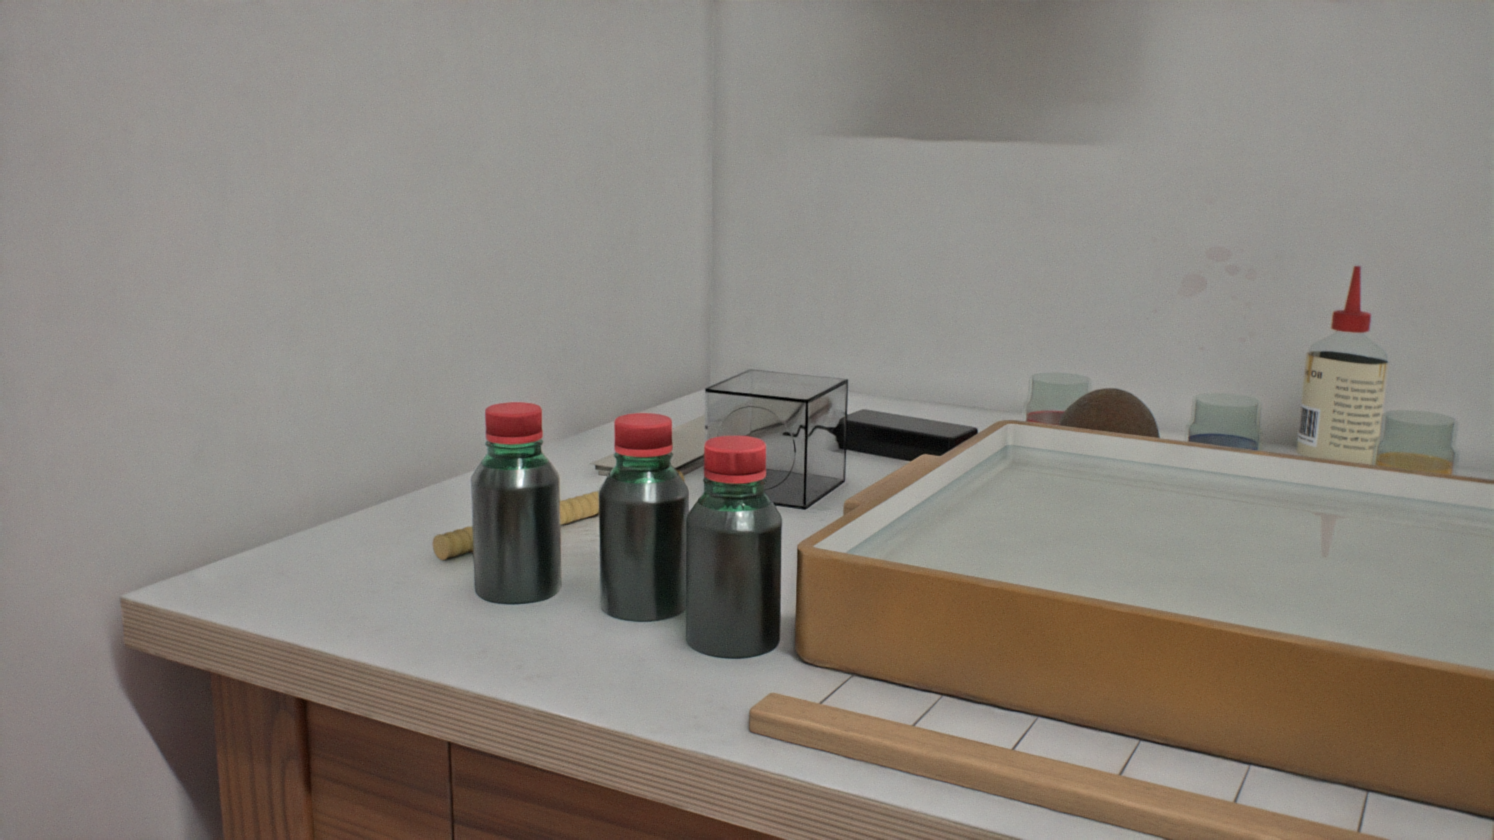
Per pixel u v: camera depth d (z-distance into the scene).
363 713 0.691
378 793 0.750
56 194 0.738
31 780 0.767
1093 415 0.968
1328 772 0.571
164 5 0.782
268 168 0.861
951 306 1.247
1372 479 0.835
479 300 1.055
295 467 0.911
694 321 1.342
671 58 1.250
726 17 1.297
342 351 0.935
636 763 0.613
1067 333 1.201
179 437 0.826
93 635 0.790
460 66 1.004
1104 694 0.611
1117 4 1.128
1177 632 0.590
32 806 0.769
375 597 0.769
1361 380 1.011
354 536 0.872
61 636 0.772
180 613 0.744
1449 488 0.815
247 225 0.852
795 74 1.275
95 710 0.798
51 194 0.735
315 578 0.797
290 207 0.880
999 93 1.188
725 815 0.595
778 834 0.584
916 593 0.645
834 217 1.284
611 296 1.211
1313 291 1.099
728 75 1.308
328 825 0.775
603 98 1.165
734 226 1.336
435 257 1.005
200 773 0.871
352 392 0.948
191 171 0.811
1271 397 1.130
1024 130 1.184
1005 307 1.223
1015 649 0.627
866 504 0.746
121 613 0.769
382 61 0.936
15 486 0.737
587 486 0.988
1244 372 1.137
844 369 1.310
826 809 0.570
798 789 0.575
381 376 0.971
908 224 1.251
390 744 0.738
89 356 0.767
